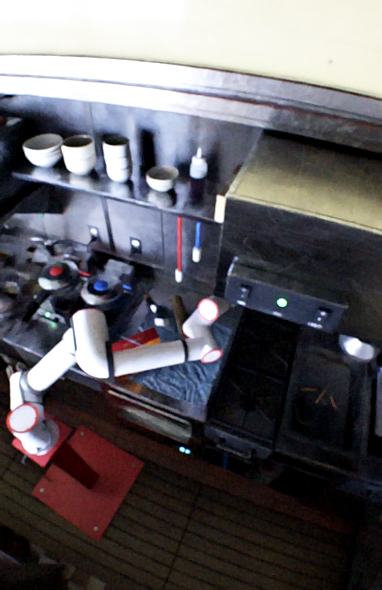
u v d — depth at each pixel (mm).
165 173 1263
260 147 620
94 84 712
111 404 1733
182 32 584
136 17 588
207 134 1180
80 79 719
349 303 563
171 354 1094
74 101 1271
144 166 1372
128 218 1635
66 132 1396
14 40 704
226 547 1751
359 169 578
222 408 1435
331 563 1669
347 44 502
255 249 557
